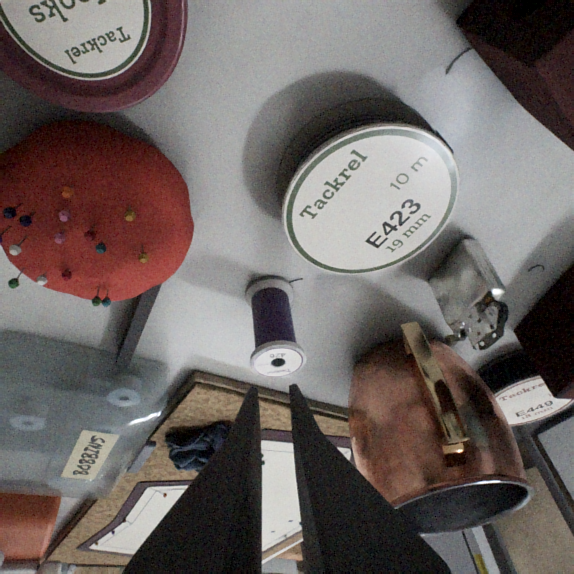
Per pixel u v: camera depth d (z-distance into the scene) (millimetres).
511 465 219
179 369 281
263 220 205
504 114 180
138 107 162
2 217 150
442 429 203
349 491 94
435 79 167
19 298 223
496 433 226
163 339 258
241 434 117
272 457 355
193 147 176
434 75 165
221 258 219
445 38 157
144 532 451
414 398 237
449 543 1835
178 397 292
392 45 156
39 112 160
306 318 258
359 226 183
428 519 270
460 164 194
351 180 167
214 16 144
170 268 176
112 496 383
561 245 237
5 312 229
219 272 225
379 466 233
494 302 201
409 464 221
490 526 883
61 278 167
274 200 198
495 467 214
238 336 264
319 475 100
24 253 160
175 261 175
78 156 142
